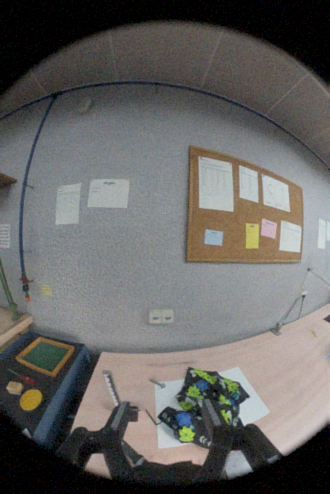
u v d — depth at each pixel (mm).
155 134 521
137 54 256
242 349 593
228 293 678
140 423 237
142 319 622
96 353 608
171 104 503
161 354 587
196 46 209
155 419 257
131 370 467
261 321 758
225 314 694
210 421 56
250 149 601
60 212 500
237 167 590
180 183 571
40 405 157
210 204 591
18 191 433
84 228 531
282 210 667
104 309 587
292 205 679
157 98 485
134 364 505
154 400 333
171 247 601
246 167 598
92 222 534
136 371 466
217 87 458
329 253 858
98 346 605
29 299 460
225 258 636
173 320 648
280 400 248
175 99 500
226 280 666
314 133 502
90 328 586
